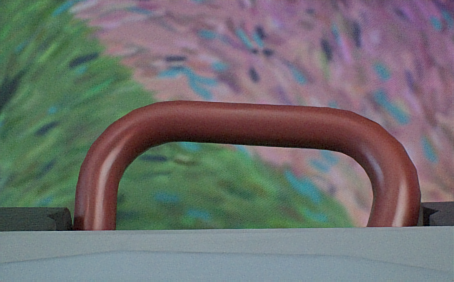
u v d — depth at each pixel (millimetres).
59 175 157
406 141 149
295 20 165
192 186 151
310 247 68
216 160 153
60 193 155
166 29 169
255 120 127
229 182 151
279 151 152
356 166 148
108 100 163
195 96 160
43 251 68
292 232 72
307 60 160
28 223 115
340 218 144
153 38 169
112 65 167
